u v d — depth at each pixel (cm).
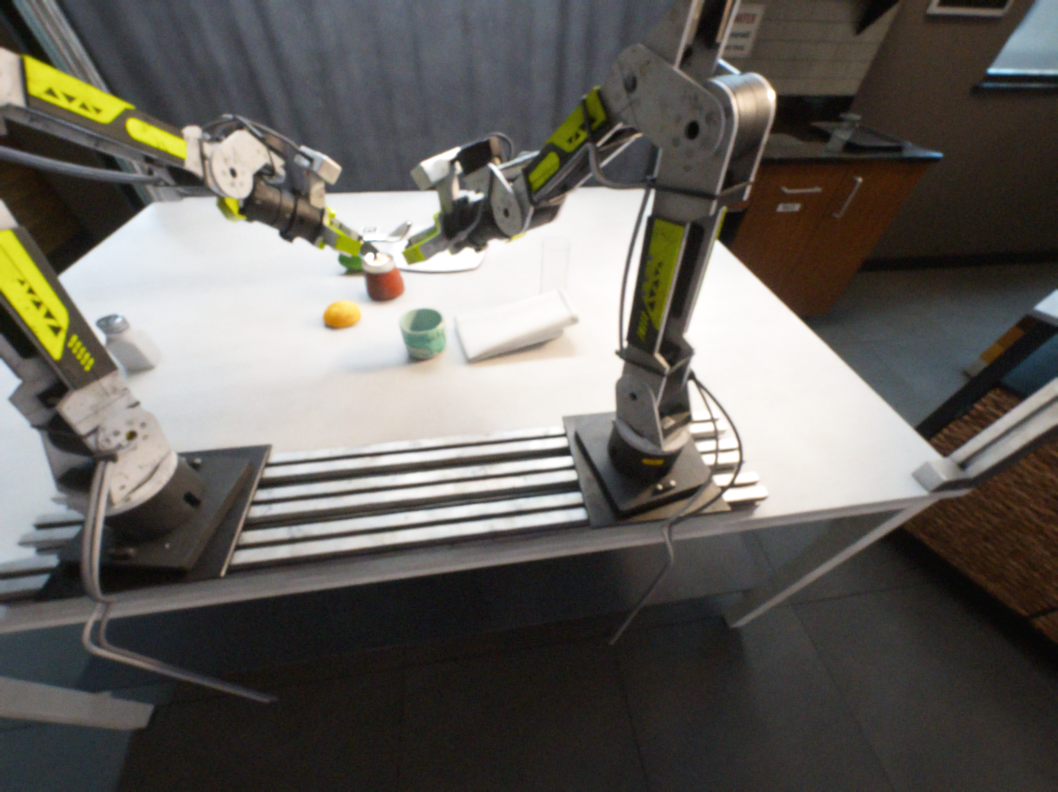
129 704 96.0
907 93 200.2
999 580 112.3
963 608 126.6
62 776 94.7
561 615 100.7
